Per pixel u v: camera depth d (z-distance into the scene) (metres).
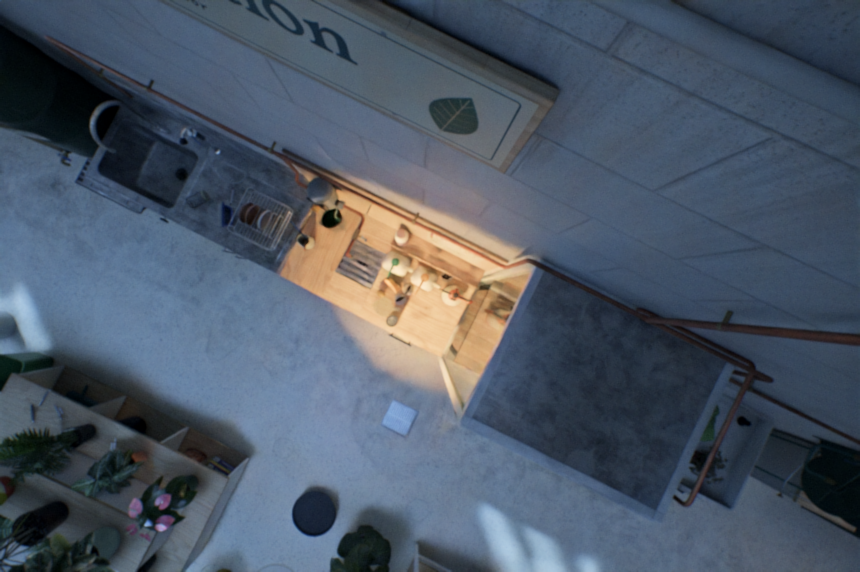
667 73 0.383
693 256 0.744
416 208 1.524
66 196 3.251
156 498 2.359
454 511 3.187
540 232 1.059
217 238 2.341
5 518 2.449
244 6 0.578
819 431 2.040
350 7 0.459
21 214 3.247
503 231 1.233
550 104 0.453
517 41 0.435
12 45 1.924
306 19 0.529
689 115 0.420
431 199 1.282
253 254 2.339
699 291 0.907
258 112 1.272
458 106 0.556
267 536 3.181
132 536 2.413
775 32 0.306
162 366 3.216
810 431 2.186
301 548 3.178
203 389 3.211
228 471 3.025
